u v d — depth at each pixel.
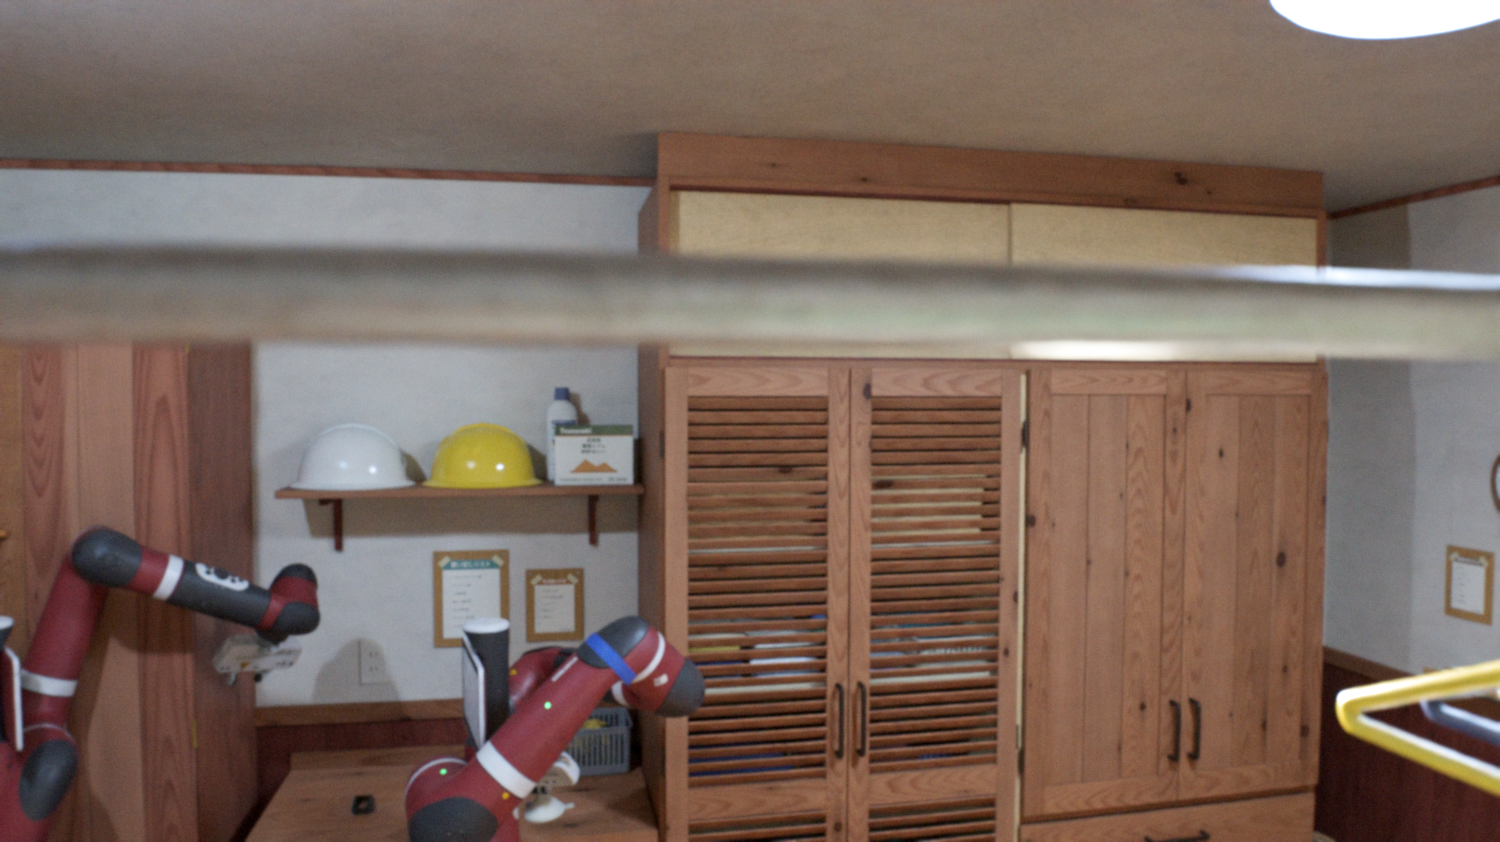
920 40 1.685
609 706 2.814
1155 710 2.550
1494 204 2.670
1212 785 2.582
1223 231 2.588
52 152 2.431
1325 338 0.193
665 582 2.290
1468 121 2.116
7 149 2.389
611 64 1.817
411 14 1.561
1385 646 3.045
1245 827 2.607
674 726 2.300
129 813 2.142
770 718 2.345
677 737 2.302
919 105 2.078
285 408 2.646
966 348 0.183
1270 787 2.618
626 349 2.820
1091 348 0.187
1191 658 2.559
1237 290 0.187
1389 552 3.034
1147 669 2.543
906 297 0.174
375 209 2.680
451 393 2.730
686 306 0.166
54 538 2.102
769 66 1.829
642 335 0.168
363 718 2.684
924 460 2.418
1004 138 2.348
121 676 2.134
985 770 2.454
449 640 2.736
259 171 2.610
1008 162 2.468
